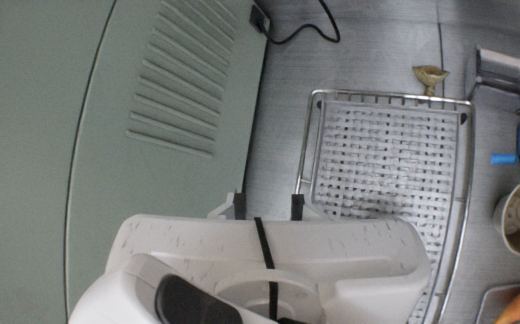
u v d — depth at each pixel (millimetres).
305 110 492
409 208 363
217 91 408
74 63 214
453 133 351
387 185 383
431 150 362
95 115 242
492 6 308
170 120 333
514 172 326
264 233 178
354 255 165
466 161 367
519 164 323
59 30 194
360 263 161
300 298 142
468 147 369
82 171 234
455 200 343
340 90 437
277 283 135
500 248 316
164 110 320
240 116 468
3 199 161
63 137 213
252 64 485
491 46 365
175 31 321
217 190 430
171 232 184
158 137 319
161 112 319
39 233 191
